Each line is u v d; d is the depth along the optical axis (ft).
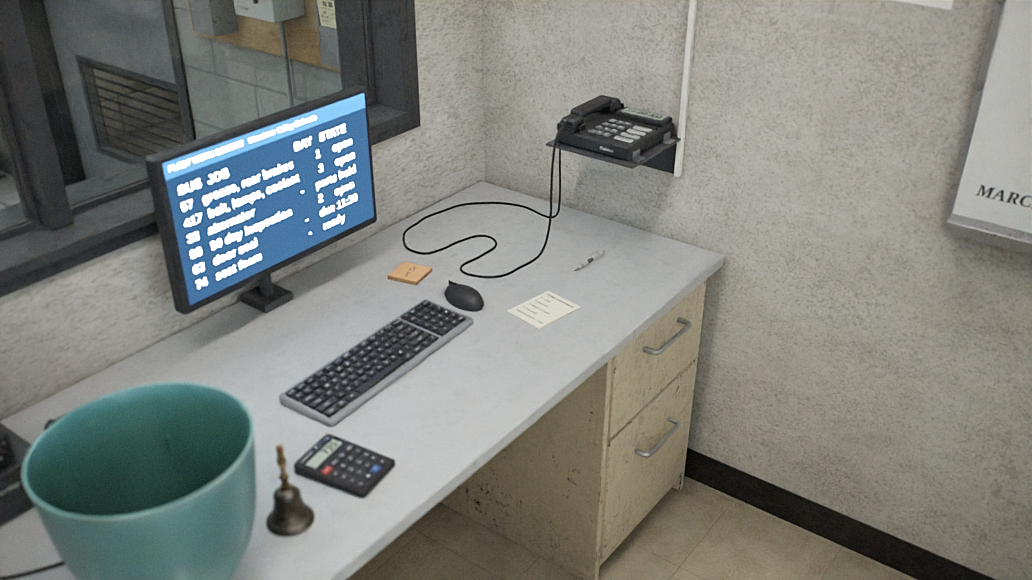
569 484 7.495
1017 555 7.273
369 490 5.176
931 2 6.078
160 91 17.145
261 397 5.949
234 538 4.345
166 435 4.843
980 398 6.948
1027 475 6.968
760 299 7.738
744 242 7.615
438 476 5.314
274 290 6.983
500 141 8.735
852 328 7.344
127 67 12.954
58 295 5.835
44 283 5.737
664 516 8.531
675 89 7.437
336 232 6.887
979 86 6.044
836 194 6.986
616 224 8.126
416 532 8.343
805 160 7.025
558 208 7.995
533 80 8.231
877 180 6.760
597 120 7.515
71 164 14.703
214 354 6.366
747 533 8.352
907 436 7.432
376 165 7.777
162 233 5.766
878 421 7.533
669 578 7.896
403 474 5.327
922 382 7.173
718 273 7.881
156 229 6.214
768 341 7.853
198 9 10.017
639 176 7.968
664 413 7.864
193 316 6.727
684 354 7.825
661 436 7.969
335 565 4.734
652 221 8.072
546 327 6.681
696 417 8.647
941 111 6.312
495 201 8.524
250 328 6.651
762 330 7.846
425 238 7.878
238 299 7.016
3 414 5.780
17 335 5.698
